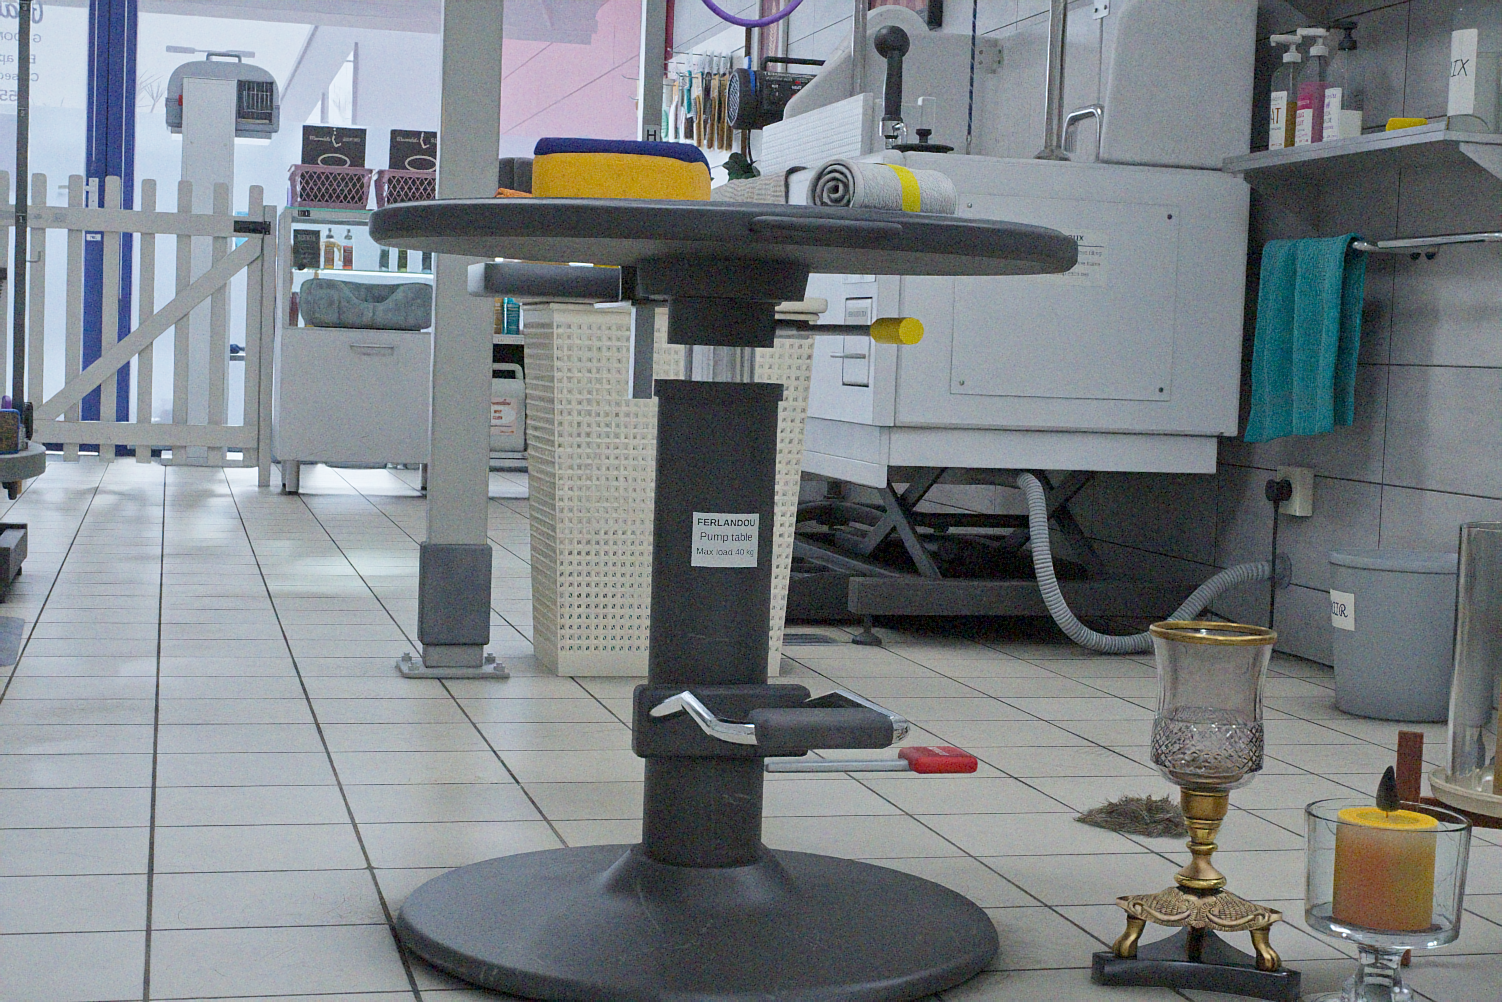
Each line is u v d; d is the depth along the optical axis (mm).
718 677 1886
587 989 1707
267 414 7407
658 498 1907
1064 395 3979
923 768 1963
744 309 1876
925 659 3801
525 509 6847
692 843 1895
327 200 7069
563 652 3448
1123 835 2441
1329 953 1979
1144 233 3994
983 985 1835
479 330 3400
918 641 4038
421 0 10617
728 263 1840
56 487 7007
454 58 3361
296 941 1888
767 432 1895
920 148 3930
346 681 3314
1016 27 5415
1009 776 2762
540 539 3579
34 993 1713
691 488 1879
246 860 2170
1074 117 4254
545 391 3478
